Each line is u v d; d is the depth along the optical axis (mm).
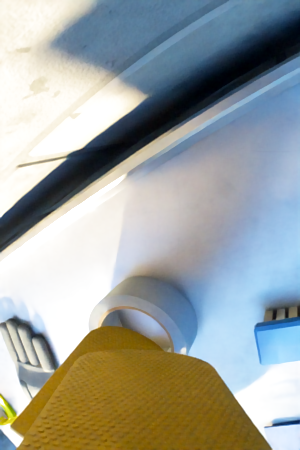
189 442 107
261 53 263
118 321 380
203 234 317
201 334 349
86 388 159
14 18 80
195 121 221
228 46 207
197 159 299
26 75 118
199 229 317
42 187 324
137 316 372
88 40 119
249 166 283
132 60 165
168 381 181
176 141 231
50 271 403
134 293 316
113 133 282
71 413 127
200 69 231
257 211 291
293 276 294
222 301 329
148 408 140
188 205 314
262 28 197
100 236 360
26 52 102
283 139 265
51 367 446
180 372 199
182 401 151
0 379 547
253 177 284
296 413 333
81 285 390
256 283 310
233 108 211
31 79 123
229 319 331
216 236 312
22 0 74
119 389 164
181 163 305
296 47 303
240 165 286
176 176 310
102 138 277
